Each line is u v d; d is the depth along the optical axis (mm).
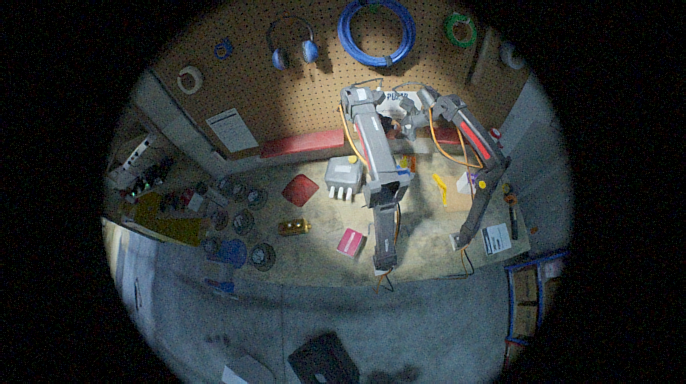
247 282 1530
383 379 928
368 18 262
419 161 824
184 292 1518
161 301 1451
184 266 1700
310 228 726
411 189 761
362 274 633
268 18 239
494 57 248
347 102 349
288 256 707
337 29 277
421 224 682
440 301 1195
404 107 448
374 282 612
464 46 242
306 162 924
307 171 894
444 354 928
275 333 1263
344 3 219
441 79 418
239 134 670
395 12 212
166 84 303
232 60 340
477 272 1219
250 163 922
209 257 593
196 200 920
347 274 642
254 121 616
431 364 909
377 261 530
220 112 532
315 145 670
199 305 1429
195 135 634
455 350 915
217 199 804
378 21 267
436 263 598
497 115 481
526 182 1016
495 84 347
